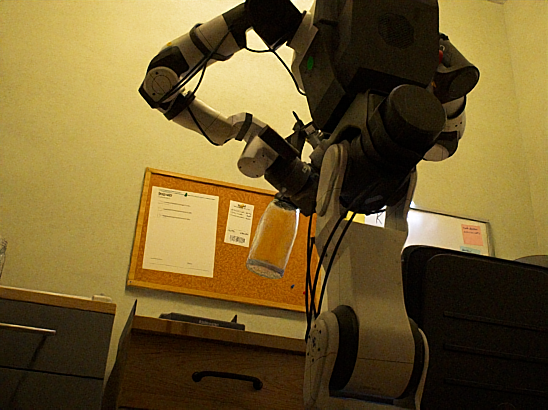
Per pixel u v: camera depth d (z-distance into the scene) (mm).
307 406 1282
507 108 3045
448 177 2778
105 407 1842
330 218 1410
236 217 2427
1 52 2502
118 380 1596
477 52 3161
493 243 2684
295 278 2379
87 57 2589
